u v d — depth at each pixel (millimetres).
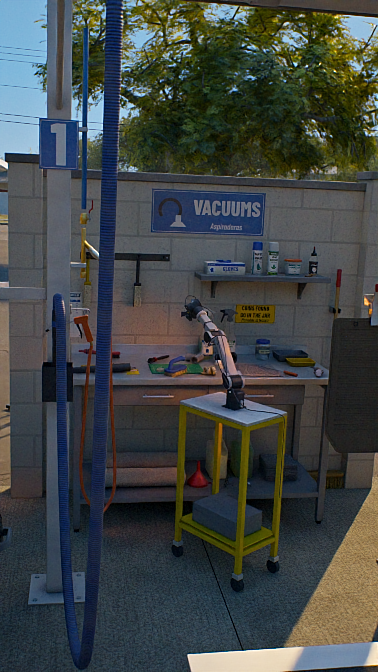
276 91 21820
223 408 3388
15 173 3892
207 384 3768
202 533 3483
